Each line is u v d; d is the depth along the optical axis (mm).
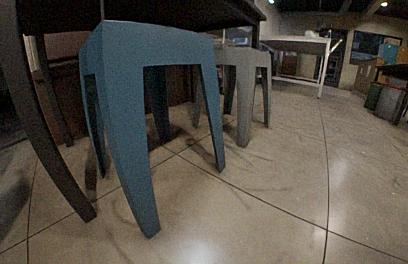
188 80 1343
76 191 261
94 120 404
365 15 2288
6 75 118
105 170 493
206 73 345
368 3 1973
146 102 1065
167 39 236
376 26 2386
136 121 224
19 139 686
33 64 605
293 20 4092
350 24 2916
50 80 482
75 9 280
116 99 190
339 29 3218
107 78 173
